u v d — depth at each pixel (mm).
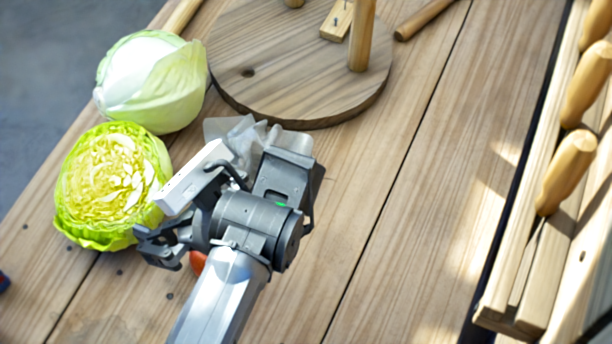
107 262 954
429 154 1064
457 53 1175
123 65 964
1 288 911
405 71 1149
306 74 1101
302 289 941
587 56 541
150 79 950
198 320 561
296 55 1122
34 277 937
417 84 1135
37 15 2401
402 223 999
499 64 1165
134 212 900
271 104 1068
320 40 1140
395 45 1179
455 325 919
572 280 493
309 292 939
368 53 1073
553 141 603
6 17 2396
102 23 2381
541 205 552
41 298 921
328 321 918
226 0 1227
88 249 963
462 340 1433
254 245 592
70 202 897
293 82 1092
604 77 542
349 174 1040
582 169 492
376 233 990
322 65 1112
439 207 1015
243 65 1108
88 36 2347
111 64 980
